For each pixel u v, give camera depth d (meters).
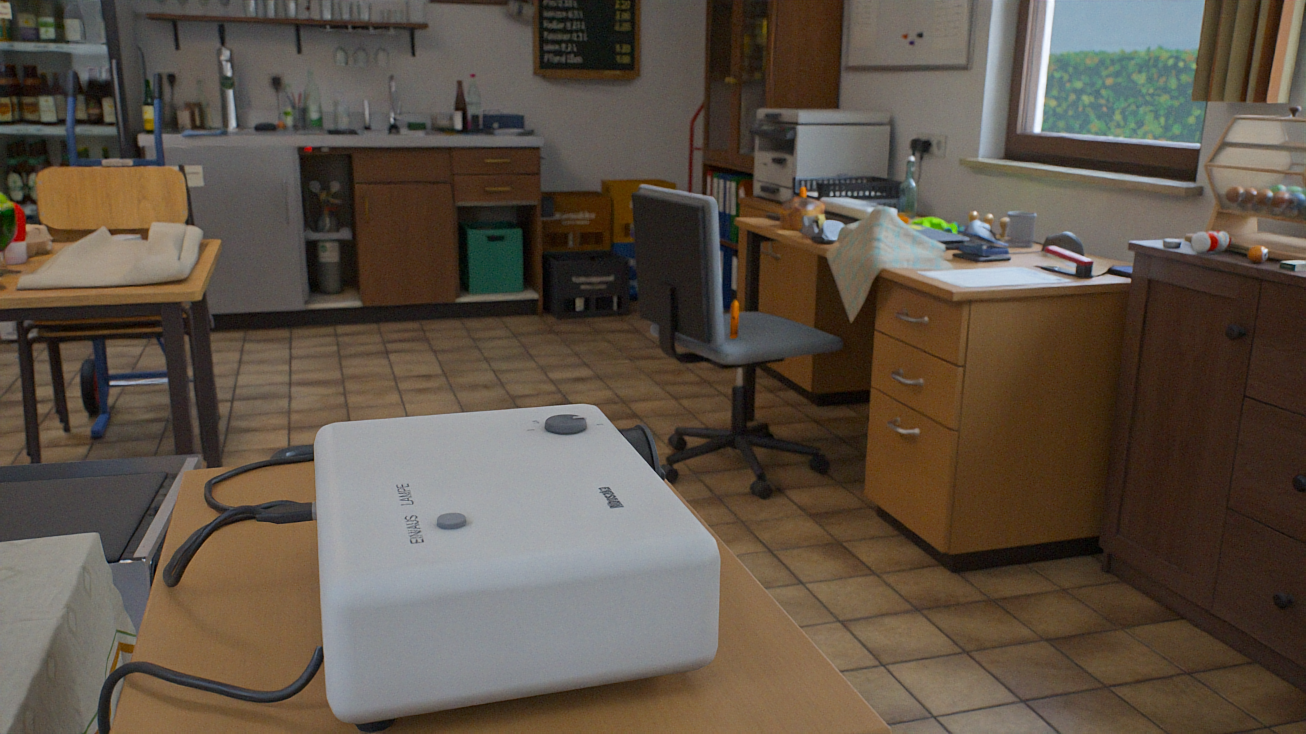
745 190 5.158
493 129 5.628
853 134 4.340
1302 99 2.648
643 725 0.628
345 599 0.576
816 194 4.186
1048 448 2.801
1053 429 2.791
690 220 3.078
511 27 5.899
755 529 3.074
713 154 5.454
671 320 3.261
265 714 0.634
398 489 0.701
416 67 5.802
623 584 0.621
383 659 0.588
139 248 2.947
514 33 5.911
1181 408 2.538
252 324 5.350
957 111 4.008
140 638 0.718
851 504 3.266
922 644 2.466
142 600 1.471
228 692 0.639
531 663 0.615
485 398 4.274
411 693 0.597
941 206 4.145
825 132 4.301
